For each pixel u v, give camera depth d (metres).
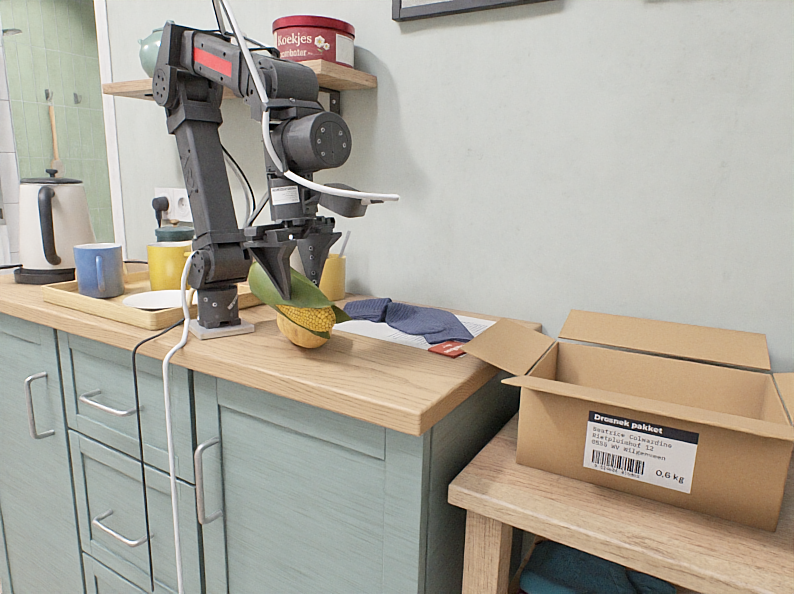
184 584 0.921
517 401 0.895
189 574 0.899
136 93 1.191
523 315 0.971
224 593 0.857
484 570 0.642
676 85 0.790
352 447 0.665
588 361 0.794
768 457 0.543
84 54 3.253
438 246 1.035
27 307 0.987
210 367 0.746
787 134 0.733
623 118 0.833
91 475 1.024
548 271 0.934
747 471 0.554
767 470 0.545
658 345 0.765
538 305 0.954
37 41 3.030
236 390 0.758
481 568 0.644
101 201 3.456
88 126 3.327
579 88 0.859
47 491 1.132
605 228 0.874
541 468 0.660
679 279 0.831
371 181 1.088
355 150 1.096
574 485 0.630
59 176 3.177
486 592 0.646
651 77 0.805
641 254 0.853
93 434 0.984
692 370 0.731
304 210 0.663
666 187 0.819
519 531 1.018
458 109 0.968
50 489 1.123
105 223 3.497
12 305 1.016
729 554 0.519
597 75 0.842
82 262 1.001
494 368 0.764
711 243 0.801
